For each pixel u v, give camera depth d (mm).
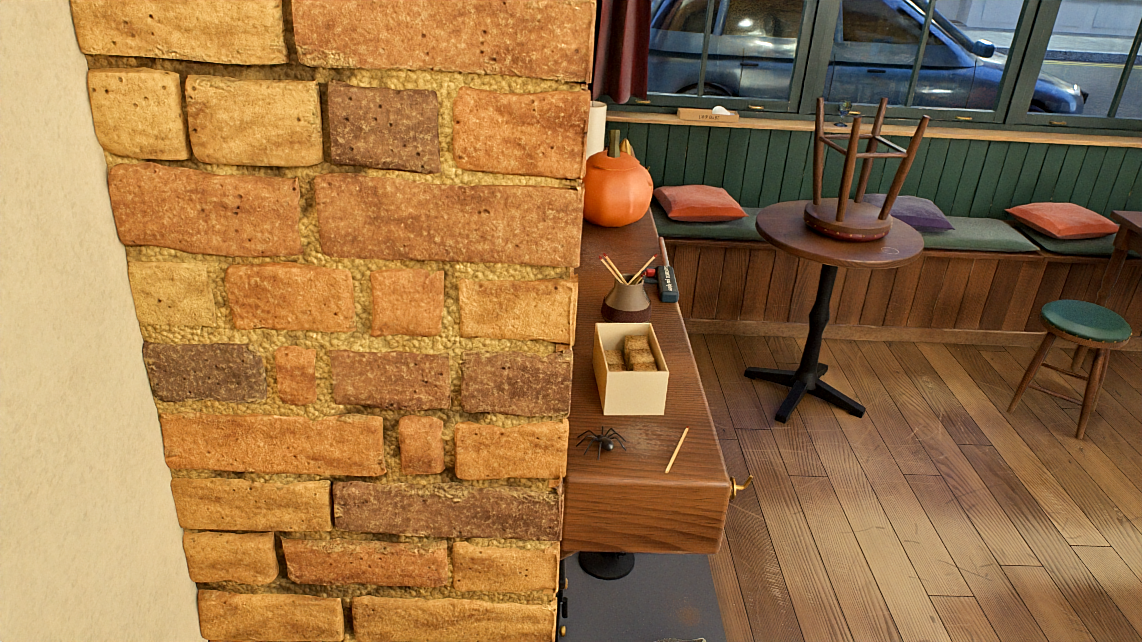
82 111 629
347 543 851
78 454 643
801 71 3837
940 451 3139
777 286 3753
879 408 3378
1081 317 3194
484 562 862
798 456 3063
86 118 635
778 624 2360
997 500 2901
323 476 815
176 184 668
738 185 3981
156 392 757
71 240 621
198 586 884
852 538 2690
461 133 655
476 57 627
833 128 3831
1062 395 3267
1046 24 3761
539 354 755
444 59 626
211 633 900
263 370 756
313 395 765
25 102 560
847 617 2396
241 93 636
